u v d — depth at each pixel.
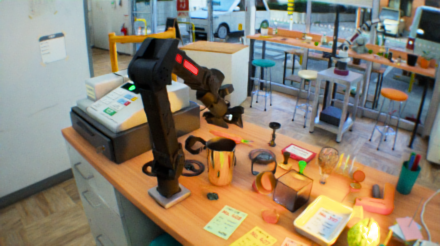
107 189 0.965
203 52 3.492
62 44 1.952
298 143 1.105
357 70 6.020
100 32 7.843
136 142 0.993
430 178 2.226
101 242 1.248
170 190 0.779
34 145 1.988
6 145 1.804
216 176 0.842
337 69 2.858
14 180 1.907
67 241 1.655
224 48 3.587
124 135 0.946
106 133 0.949
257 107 3.853
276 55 7.121
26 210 1.875
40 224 1.763
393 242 0.604
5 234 1.609
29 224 1.744
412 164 0.733
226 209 0.763
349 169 0.927
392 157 2.618
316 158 1.001
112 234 1.140
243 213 0.747
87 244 1.654
